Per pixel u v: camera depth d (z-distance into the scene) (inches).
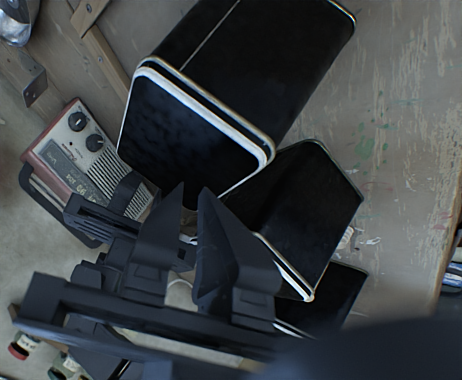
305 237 8.82
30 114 21.78
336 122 8.19
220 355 48.57
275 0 5.89
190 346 42.47
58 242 25.79
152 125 6.54
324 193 9.08
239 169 5.92
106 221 10.17
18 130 21.57
